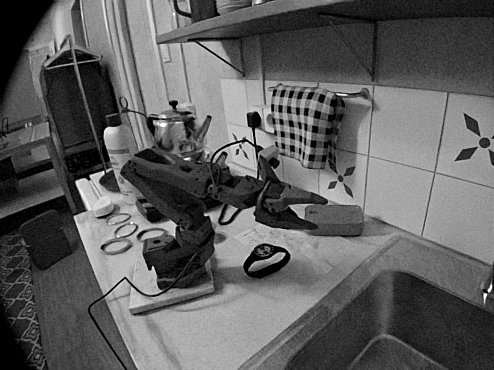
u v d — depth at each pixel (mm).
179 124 672
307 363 412
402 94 525
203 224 468
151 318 436
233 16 475
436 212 562
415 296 520
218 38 745
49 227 1837
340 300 460
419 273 509
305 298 470
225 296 479
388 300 552
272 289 491
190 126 688
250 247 601
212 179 401
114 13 1686
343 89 615
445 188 531
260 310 450
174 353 380
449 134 490
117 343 1353
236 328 420
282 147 731
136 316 439
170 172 405
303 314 437
